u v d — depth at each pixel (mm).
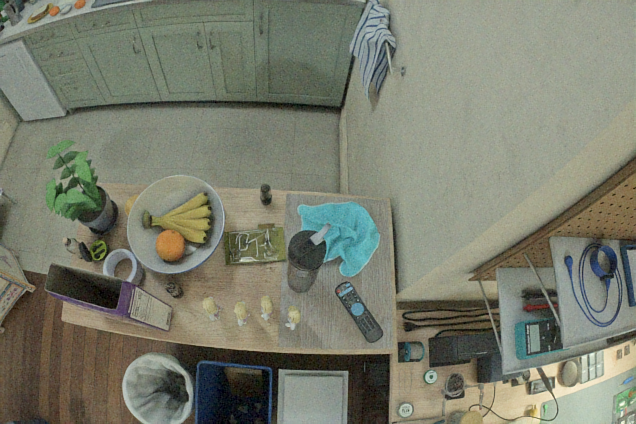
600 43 223
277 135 2110
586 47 246
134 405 1070
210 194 843
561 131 313
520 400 877
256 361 1599
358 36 1205
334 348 794
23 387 1331
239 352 1608
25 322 1491
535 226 471
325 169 2043
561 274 422
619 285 424
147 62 1710
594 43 232
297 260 621
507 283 591
